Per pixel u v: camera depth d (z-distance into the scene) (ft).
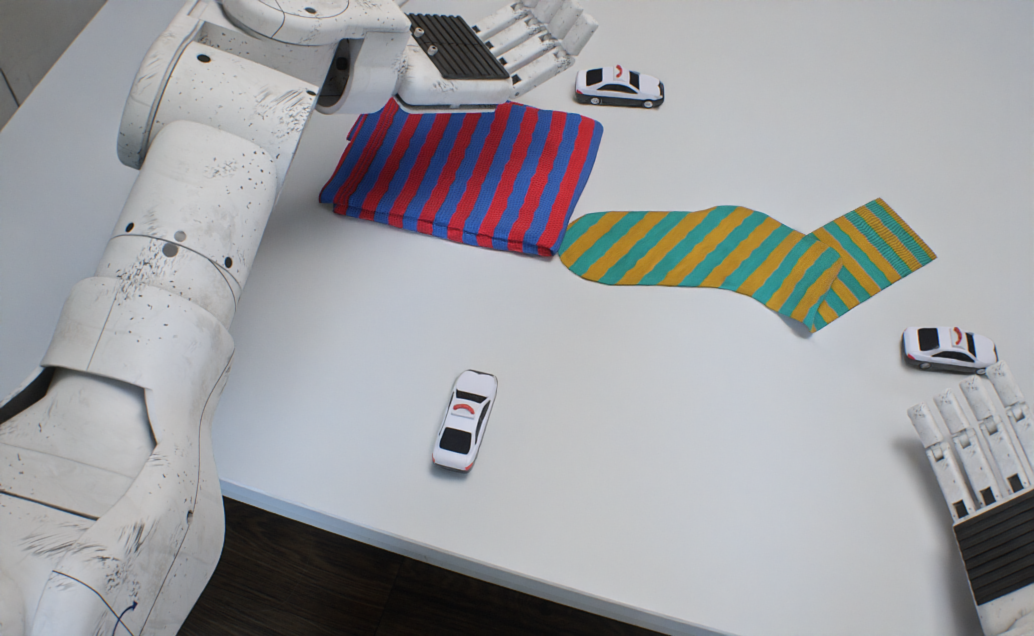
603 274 2.394
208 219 1.578
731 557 2.021
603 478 2.115
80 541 1.205
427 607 4.484
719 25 2.916
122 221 1.578
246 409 2.190
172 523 1.358
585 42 2.259
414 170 2.526
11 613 1.119
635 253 2.429
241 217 1.624
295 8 1.783
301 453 2.135
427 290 2.370
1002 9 3.032
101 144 2.626
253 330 2.303
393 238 2.453
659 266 2.409
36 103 2.719
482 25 2.357
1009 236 2.499
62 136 2.644
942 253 2.461
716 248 2.443
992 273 2.430
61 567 1.163
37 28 3.719
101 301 1.479
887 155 2.642
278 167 1.687
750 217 2.499
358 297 2.357
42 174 2.567
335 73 2.163
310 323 2.316
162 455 1.387
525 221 2.431
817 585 1.987
